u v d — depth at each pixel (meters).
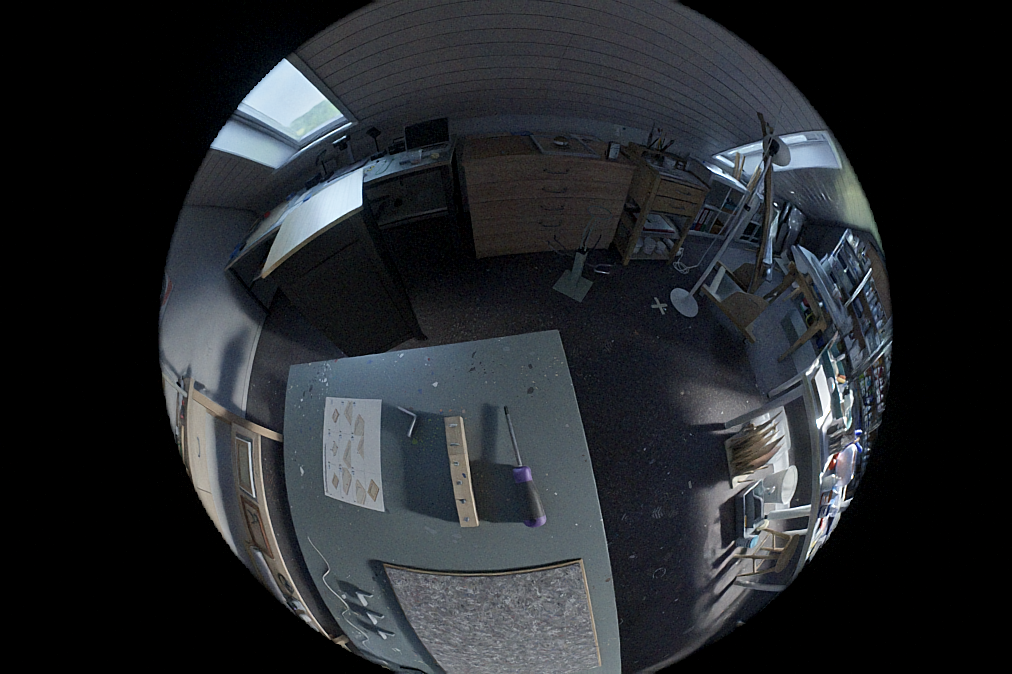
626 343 1.370
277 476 0.750
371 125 0.937
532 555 0.262
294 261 0.527
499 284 1.557
